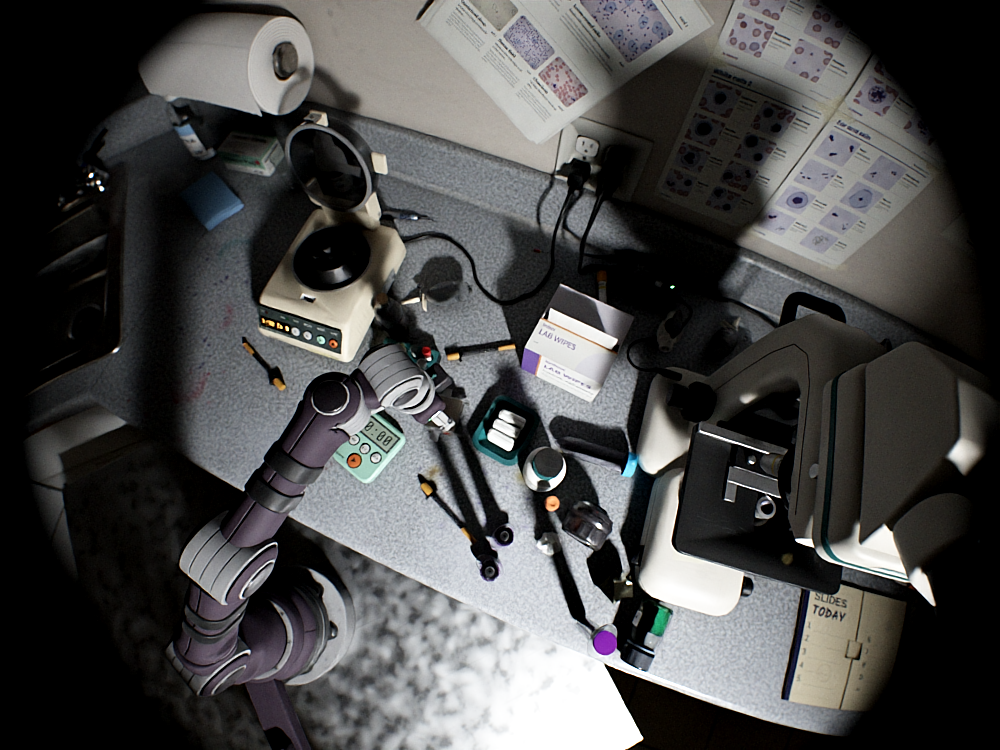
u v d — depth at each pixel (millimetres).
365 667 610
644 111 528
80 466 828
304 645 513
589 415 648
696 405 540
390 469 608
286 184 785
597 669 622
